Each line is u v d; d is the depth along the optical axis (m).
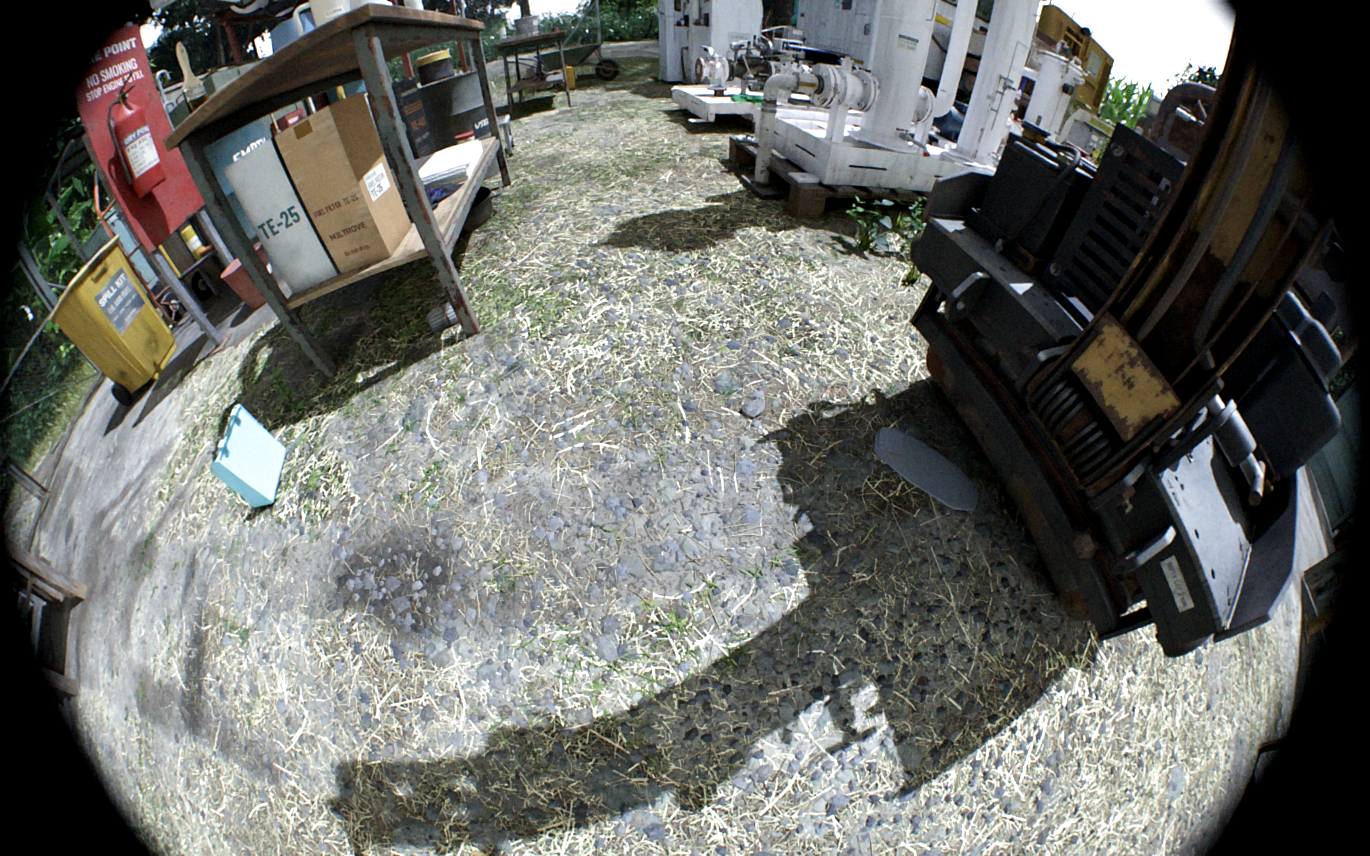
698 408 0.825
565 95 3.688
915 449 0.751
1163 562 0.199
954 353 0.590
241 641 0.437
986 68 1.066
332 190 0.576
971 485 0.694
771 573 0.615
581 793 0.404
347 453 0.749
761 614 0.575
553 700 0.492
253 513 0.631
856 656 0.526
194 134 0.267
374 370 0.914
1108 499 0.252
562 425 0.801
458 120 1.451
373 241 0.713
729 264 1.154
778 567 0.625
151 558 0.466
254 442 0.616
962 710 0.442
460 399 0.845
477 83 1.393
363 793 0.334
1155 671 0.352
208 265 1.396
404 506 0.680
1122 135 0.192
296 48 0.277
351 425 0.801
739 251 1.203
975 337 0.606
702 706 0.492
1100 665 0.416
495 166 1.792
